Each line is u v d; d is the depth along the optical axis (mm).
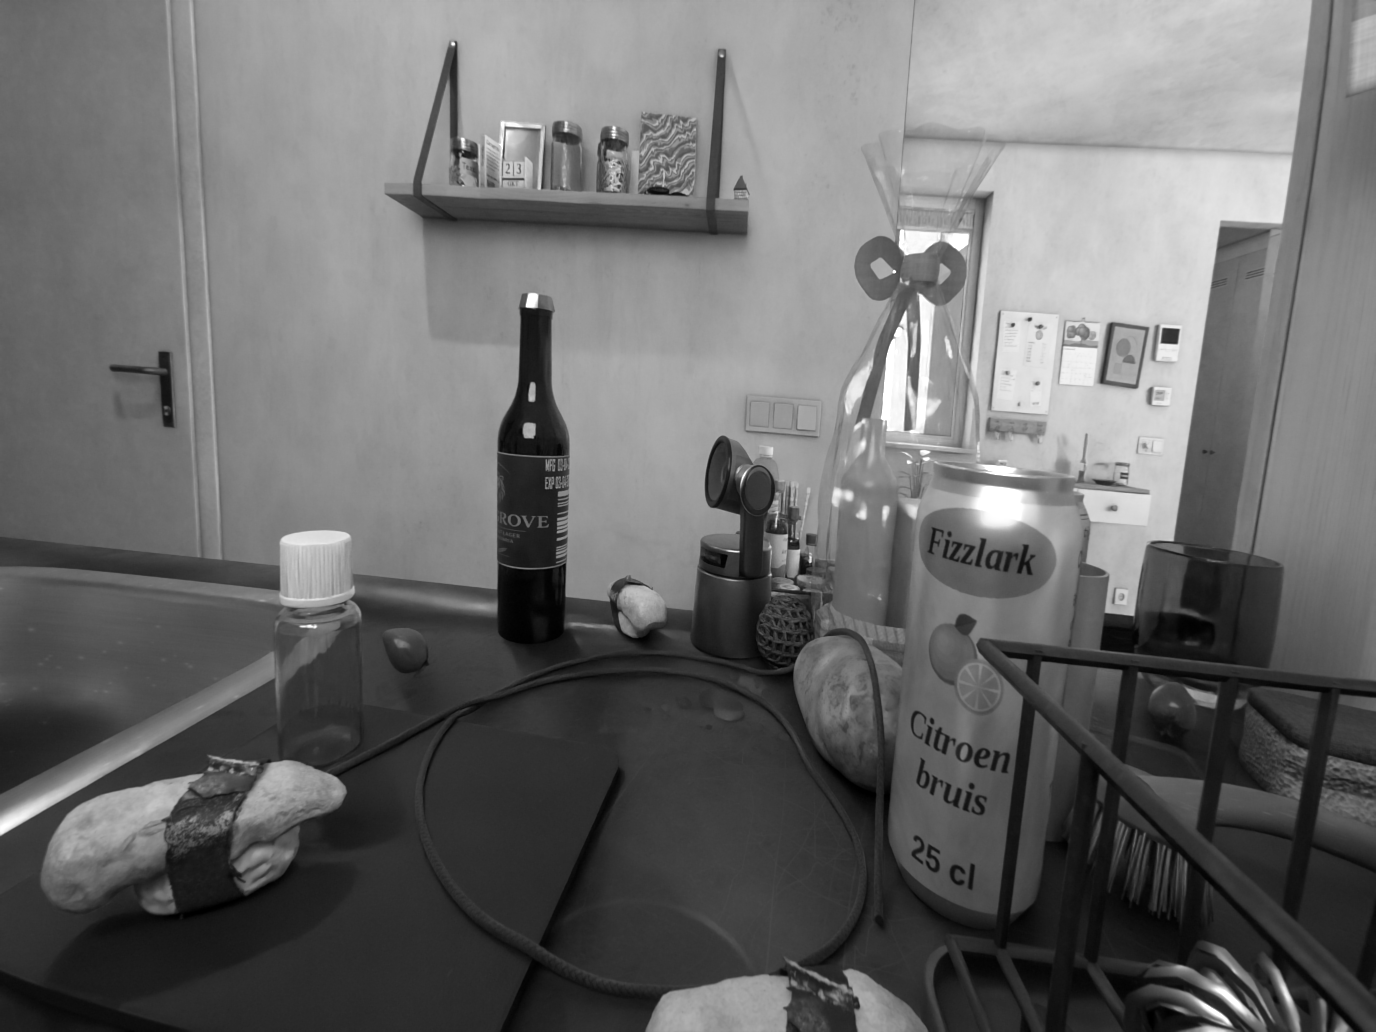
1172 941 216
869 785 274
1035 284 3530
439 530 1830
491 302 1734
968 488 203
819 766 307
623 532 1778
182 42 1715
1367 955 167
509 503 417
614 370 1725
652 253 1677
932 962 180
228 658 472
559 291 1713
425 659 361
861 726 274
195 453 1855
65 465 1889
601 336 1717
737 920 210
